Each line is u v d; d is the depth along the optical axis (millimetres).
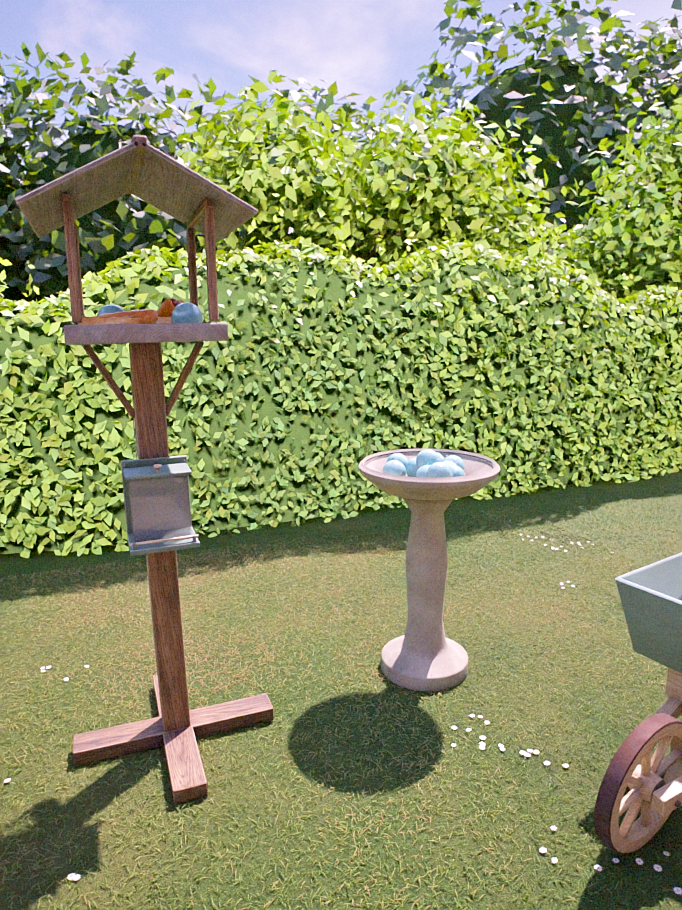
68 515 3400
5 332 3130
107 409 3257
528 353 4194
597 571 3072
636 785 1360
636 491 4554
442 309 3989
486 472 1916
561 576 3015
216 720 1856
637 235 6193
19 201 1230
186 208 1641
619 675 2141
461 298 4017
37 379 3093
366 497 4050
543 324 4229
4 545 3373
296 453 3889
